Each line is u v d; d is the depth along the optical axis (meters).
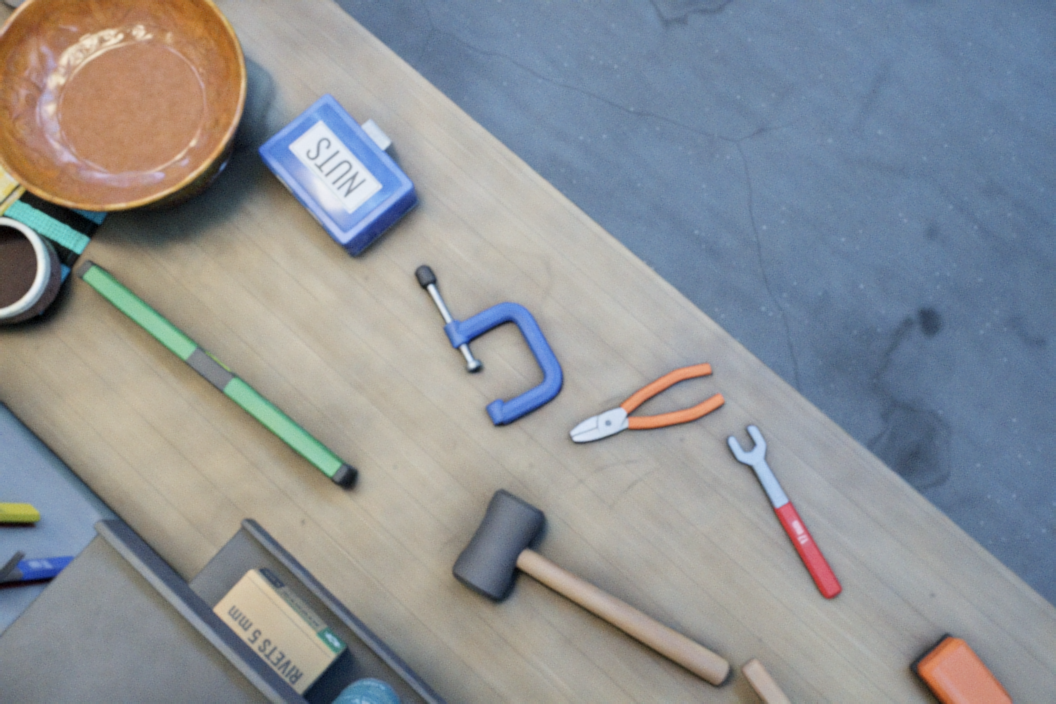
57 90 1.021
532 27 2.112
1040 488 1.912
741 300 1.988
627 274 1.066
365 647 0.726
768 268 2.002
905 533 1.010
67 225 1.070
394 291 1.061
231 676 0.474
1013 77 2.094
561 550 1.004
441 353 1.047
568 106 2.074
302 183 1.028
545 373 1.027
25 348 1.045
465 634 0.987
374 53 1.119
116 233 1.072
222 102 1.017
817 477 1.021
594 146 2.056
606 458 1.024
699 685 0.978
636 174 2.043
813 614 0.993
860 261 2.007
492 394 1.038
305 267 1.066
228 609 0.686
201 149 1.009
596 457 1.024
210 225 1.075
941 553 1.006
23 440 0.920
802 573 1.001
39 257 0.995
